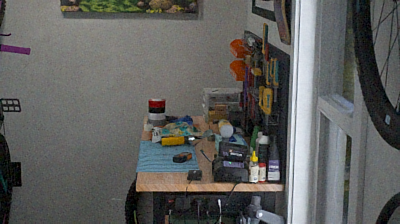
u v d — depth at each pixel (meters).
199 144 3.735
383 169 1.770
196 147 3.667
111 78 4.547
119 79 4.551
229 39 4.547
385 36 1.761
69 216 4.689
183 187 3.010
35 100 4.544
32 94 4.536
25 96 4.536
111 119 4.593
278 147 3.038
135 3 4.439
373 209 1.851
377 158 1.819
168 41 4.527
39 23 4.462
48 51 4.495
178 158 3.342
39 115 4.562
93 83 4.546
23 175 4.624
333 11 2.804
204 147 3.670
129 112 4.592
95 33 4.492
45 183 4.641
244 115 3.695
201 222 3.541
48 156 4.611
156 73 4.558
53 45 4.490
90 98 4.562
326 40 2.823
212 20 4.520
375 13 1.844
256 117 3.209
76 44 4.497
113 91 4.562
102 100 4.568
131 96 4.574
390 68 1.721
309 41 2.840
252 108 3.557
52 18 4.461
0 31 4.457
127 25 4.495
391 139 1.387
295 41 2.847
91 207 4.687
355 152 1.955
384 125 1.444
